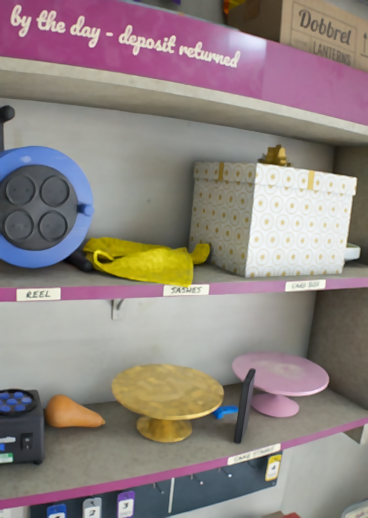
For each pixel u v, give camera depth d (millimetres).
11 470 694
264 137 1025
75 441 806
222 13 946
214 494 1163
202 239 900
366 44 852
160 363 1017
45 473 700
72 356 918
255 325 1119
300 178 785
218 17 943
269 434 891
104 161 871
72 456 758
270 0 765
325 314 1161
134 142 890
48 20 546
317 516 1473
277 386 916
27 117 789
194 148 951
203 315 1043
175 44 630
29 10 533
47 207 637
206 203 886
